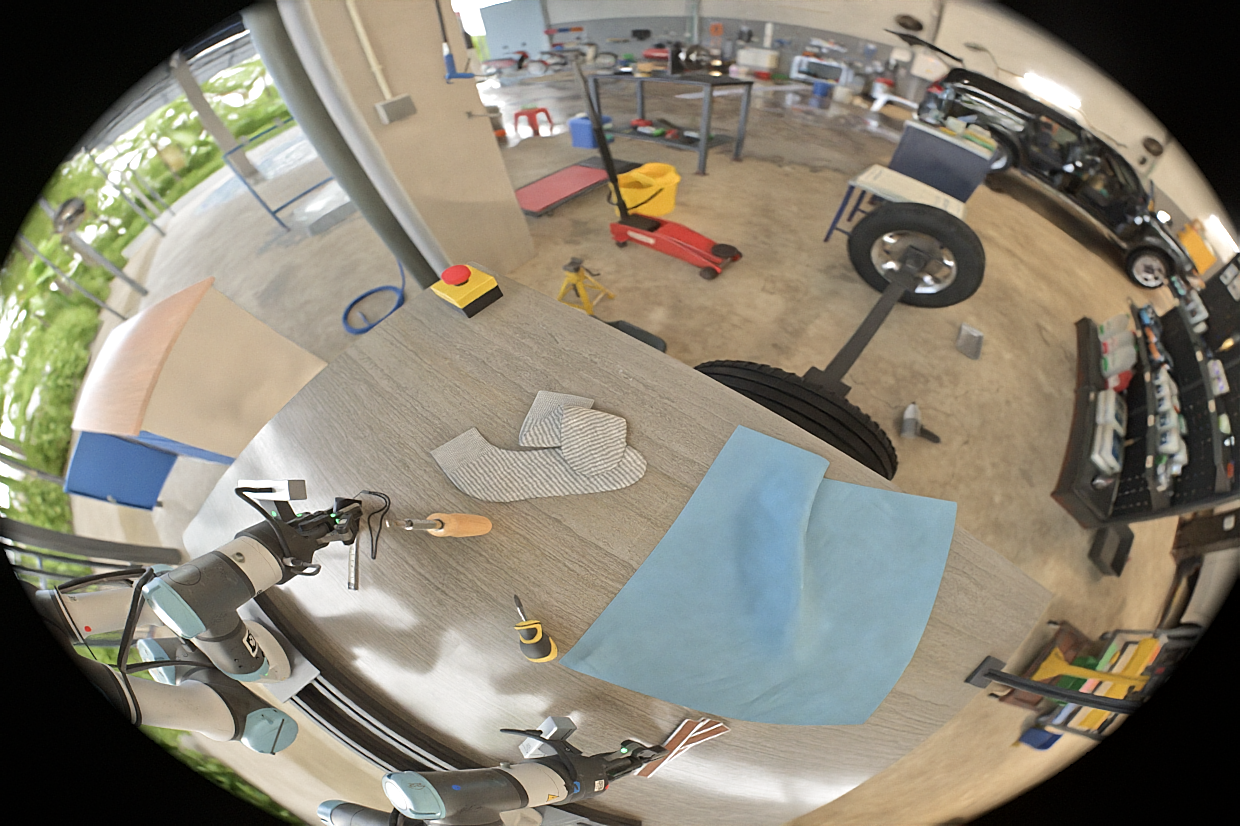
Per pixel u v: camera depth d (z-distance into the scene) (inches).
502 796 4.02
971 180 49.50
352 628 13.27
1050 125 47.64
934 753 20.03
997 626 11.30
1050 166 70.99
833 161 88.79
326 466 17.33
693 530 15.53
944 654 11.19
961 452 47.51
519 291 21.77
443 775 4.35
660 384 18.65
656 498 16.27
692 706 11.50
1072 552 36.02
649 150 89.78
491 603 14.27
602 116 81.22
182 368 22.75
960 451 47.59
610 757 7.73
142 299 93.18
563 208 75.22
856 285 62.39
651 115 109.30
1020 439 47.38
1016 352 55.19
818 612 13.33
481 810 3.03
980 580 12.92
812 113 120.32
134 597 3.26
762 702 11.33
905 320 58.66
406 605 14.09
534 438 16.98
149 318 23.40
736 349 56.71
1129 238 54.56
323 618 13.39
